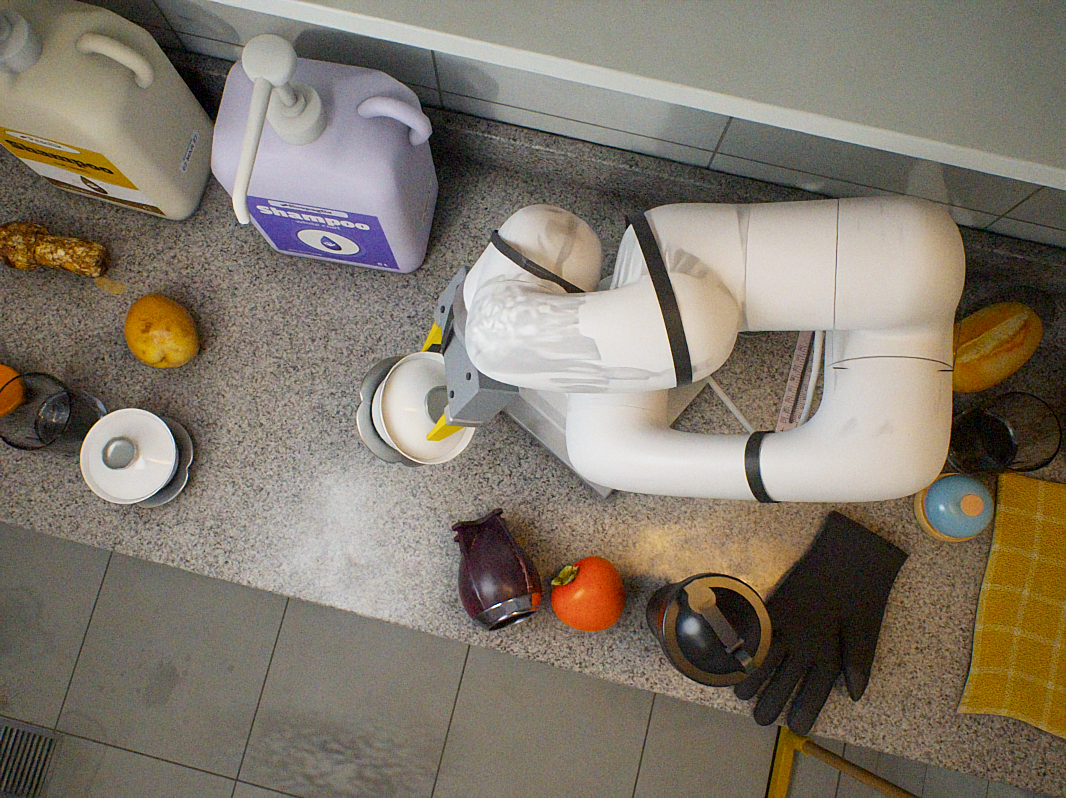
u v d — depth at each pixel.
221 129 0.762
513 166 0.979
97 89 0.772
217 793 1.739
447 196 0.987
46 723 1.767
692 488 0.611
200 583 1.809
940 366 0.541
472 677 1.768
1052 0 0.448
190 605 1.802
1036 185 0.799
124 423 0.887
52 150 0.848
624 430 0.632
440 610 0.910
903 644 0.897
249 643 1.787
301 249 0.938
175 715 1.765
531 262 0.528
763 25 0.448
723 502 0.924
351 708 1.762
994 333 0.893
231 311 0.969
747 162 0.888
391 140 0.760
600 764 1.736
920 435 0.531
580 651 0.901
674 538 0.919
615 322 0.494
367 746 1.749
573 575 0.856
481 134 0.925
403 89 0.778
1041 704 0.879
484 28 0.450
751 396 0.943
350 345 0.960
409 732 1.752
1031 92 0.439
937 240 0.466
